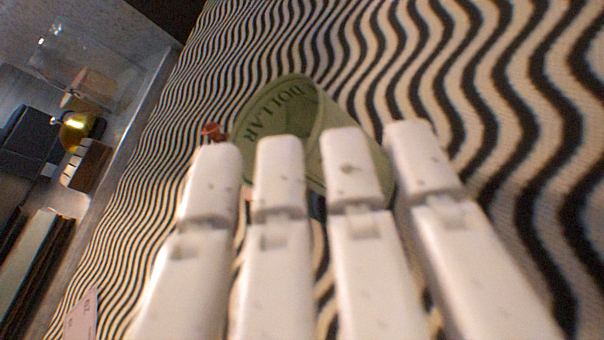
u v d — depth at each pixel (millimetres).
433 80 174
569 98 129
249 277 64
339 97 217
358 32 233
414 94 178
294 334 54
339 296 60
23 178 800
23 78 798
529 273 114
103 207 465
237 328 57
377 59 208
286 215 80
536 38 147
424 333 52
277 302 59
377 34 219
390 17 217
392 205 159
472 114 152
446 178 79
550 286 109
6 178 777
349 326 55
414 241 77
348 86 215
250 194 230
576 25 139
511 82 146
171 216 296
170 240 77
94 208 457
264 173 87
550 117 130
